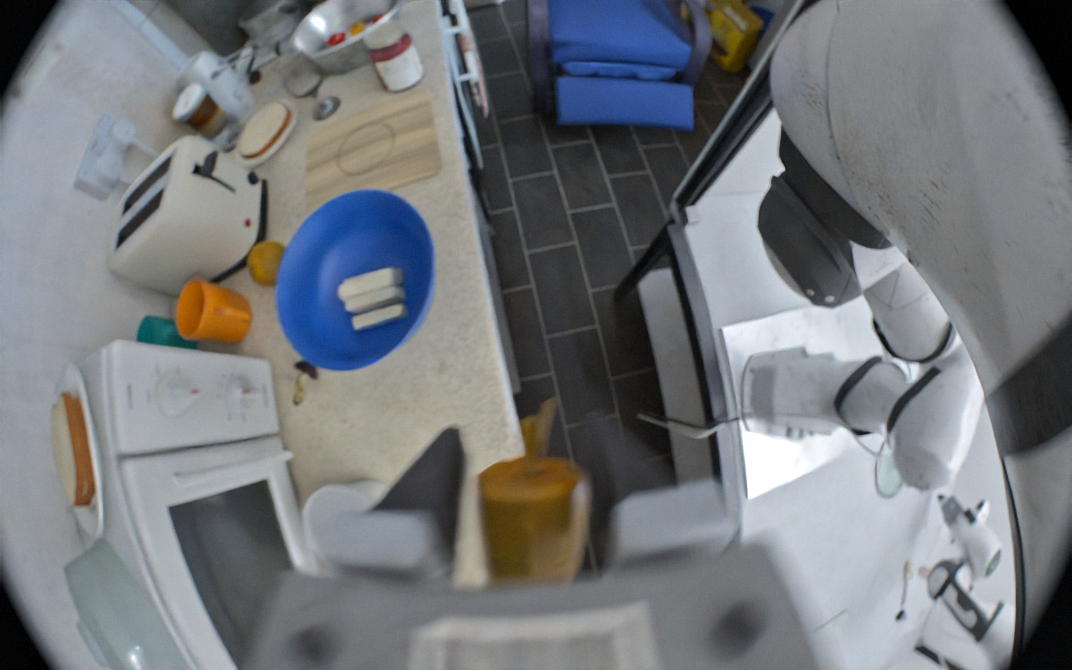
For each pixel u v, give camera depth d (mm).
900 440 241
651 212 1367
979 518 271
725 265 595
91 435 131
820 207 134
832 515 526
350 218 383
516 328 1332
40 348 143
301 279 374
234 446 300
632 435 1272
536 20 937
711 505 53
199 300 373
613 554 64
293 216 443
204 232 320
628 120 1127
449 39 815
